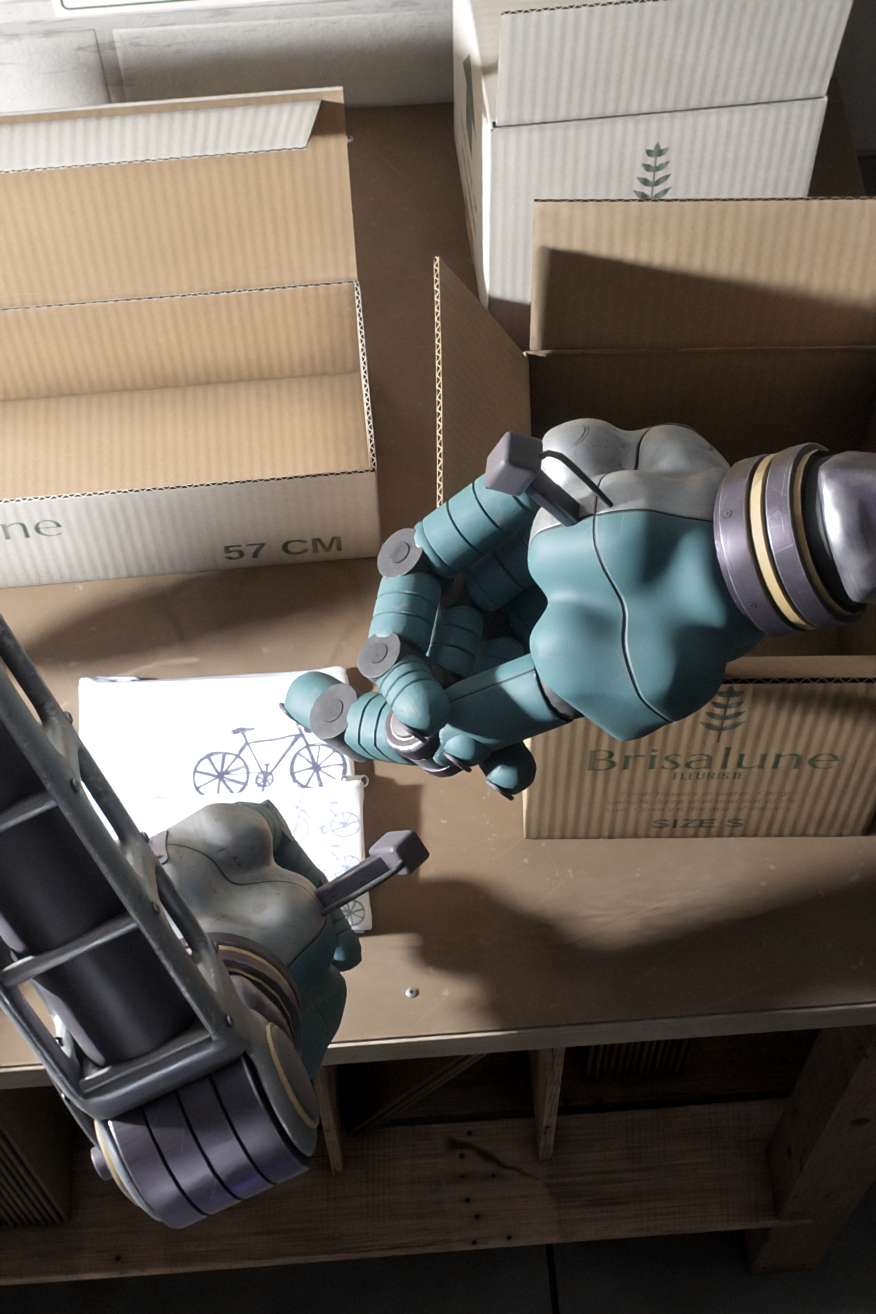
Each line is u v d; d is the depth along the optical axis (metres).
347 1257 1.861
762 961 1.266
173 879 0.994
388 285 1.539
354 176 1.593
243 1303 2.045
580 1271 2.055
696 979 1.261
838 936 1.273
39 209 1.330
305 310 1.426
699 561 0.899
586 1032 1.258
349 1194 1.876
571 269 1.164
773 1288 2.044
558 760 1.208
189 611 1.399
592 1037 1.267
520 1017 1.250
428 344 1.510
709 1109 1.910
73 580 1.408
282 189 1.335
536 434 1.286
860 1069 1.470
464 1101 1.918
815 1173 1.716
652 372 1.230
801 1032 1.946
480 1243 1.853
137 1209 1.873
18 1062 1.242
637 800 1.258
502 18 1.203
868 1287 2.043
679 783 1.237
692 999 1.254
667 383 1.240
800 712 1.157
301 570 1.414
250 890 1.014
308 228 1.363
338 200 1.346
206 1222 1.866
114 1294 2.052
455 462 1.075
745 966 1.264
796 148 1.348
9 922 0.778
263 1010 0.915
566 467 0.944
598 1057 1.867
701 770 1.222
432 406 1.482
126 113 1.277
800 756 1.205
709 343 1.207
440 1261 2.063
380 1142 1.900
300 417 1.474
